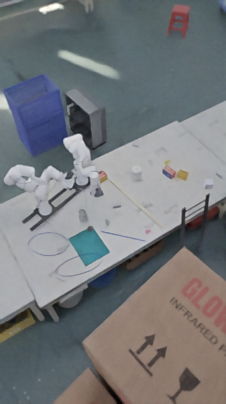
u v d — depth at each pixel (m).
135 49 6.153
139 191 3.273
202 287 1.310
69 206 3.179
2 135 4.825
